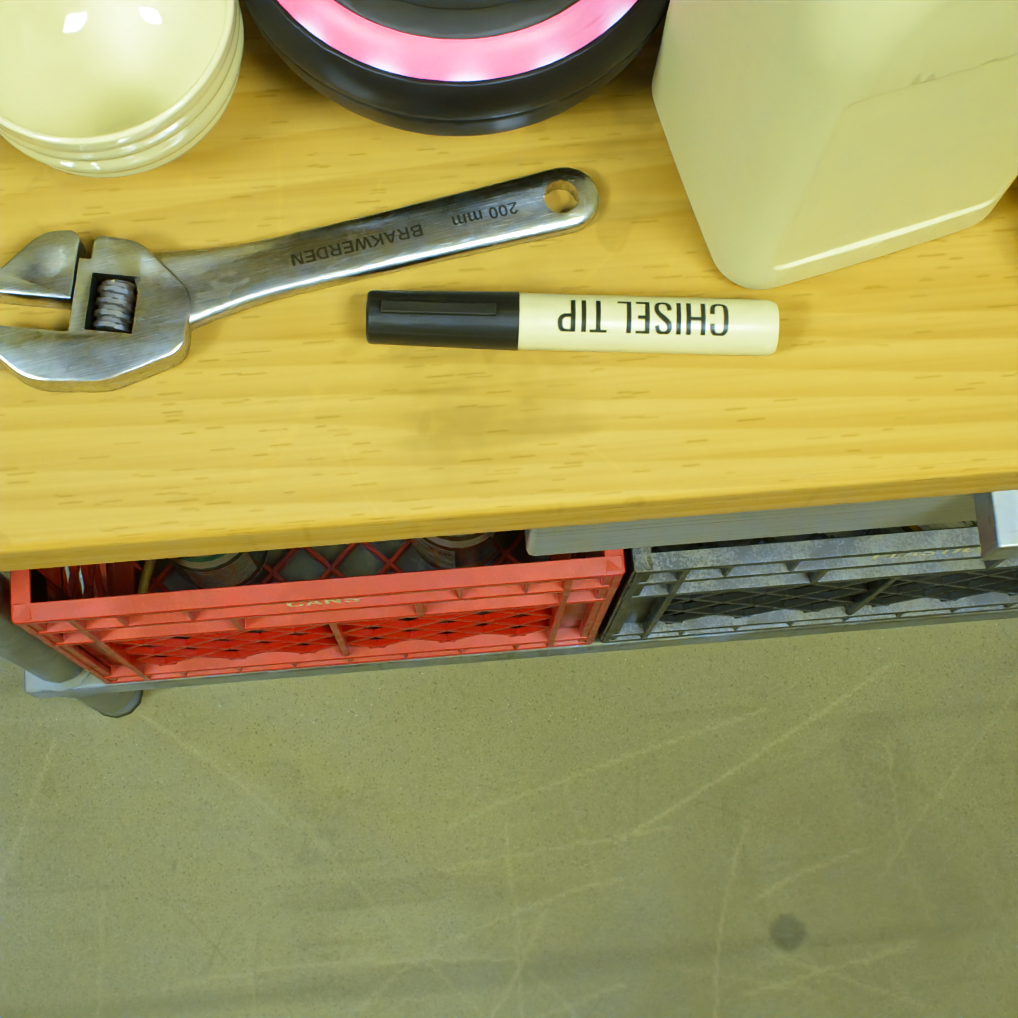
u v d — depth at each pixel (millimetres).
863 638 1531
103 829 1489
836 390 640
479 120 606
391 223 640
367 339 628
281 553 1315
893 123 522
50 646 1105
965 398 640
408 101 596
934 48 474
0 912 1474
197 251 636
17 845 1485
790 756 1510
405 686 1517
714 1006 1467
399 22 585
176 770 1500
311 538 645
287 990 1465
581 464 633
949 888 1490
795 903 1485
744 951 1477
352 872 1485
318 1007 1462
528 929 1478
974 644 1532
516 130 658
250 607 1064
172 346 624
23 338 623
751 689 1521
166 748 1503
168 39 652
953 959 1478
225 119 657
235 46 602
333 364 639
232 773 1500
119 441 632
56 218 648
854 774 1508
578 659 1524
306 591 1027
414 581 1029
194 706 1511
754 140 547
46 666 1222
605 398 638
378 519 630
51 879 1480
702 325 624
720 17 540
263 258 635
